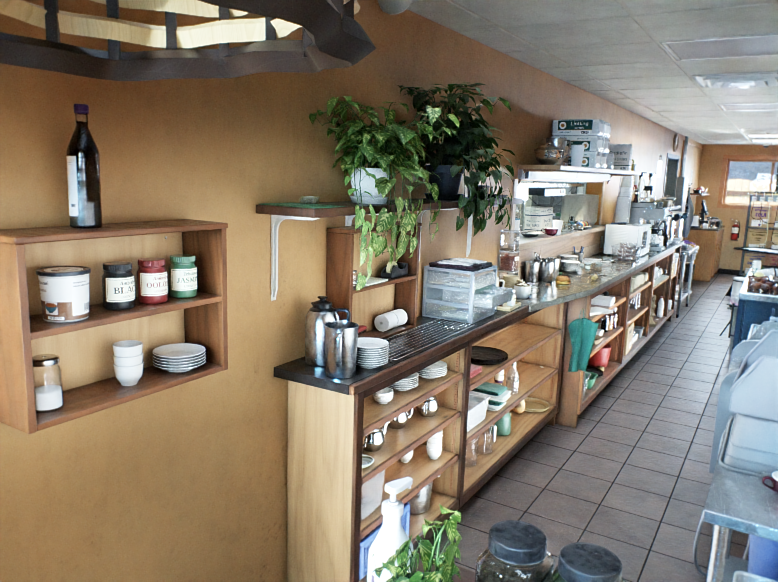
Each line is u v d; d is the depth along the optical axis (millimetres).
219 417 2160
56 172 1579
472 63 3458
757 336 3604
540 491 3592
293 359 2460
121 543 1881
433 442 3043
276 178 2255
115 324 1764
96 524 1800
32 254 1545
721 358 6426
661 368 6018
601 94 5482
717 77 4347
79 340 1678
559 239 4932
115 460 1828
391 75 2799
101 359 1740
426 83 3065
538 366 4495
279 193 2278
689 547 3089
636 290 5910
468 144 2948
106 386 1700
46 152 1552
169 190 1873
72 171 1524
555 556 2984
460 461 3134
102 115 1665
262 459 2376
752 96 5294
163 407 1952
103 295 1643
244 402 2255
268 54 241
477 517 3298
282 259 2335
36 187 1542
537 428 4144
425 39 3007
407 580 864
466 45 3372
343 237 2497
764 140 10614
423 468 2977
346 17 186
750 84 4364
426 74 3055
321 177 2470
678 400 5155
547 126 4608
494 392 3594
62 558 1723
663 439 4368
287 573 2570
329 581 2457
